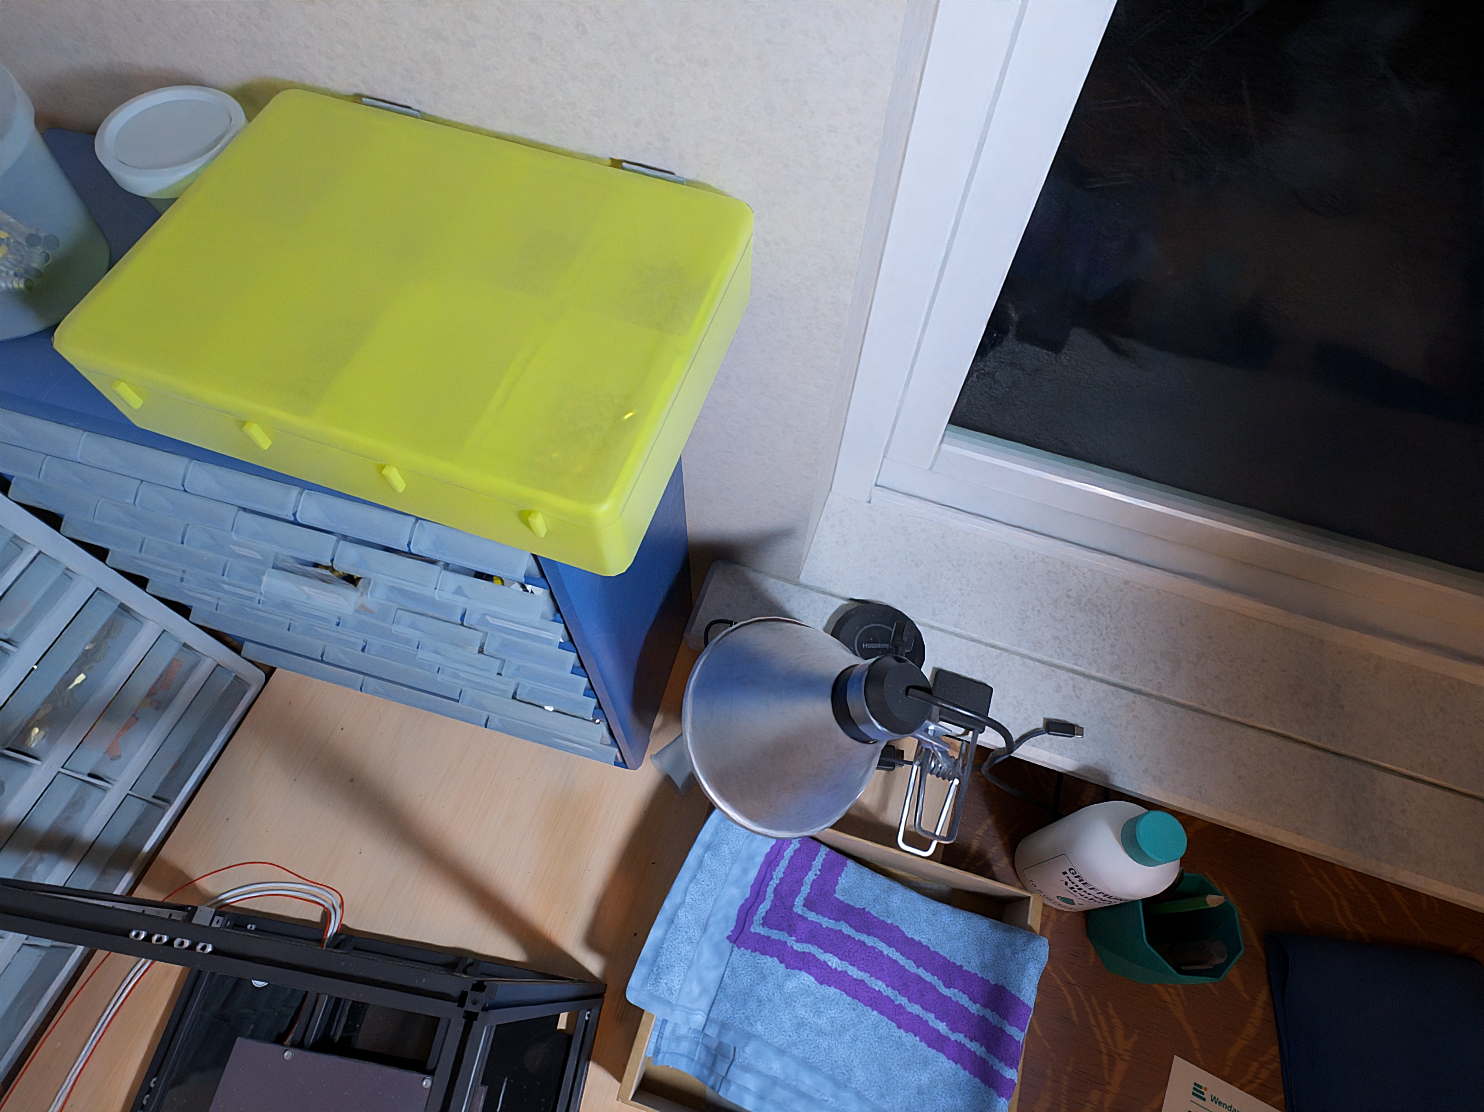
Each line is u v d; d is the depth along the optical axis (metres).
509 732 0.668
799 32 0.298
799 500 0.568
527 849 0.684
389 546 0.398
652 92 0.338
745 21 0.301
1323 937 0.668
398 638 0.521
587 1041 0.610
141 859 0.677
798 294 0.406
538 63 0.344
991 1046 0.560
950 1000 0.589
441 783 0.708
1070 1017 0.646
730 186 0.365
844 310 0.405
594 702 0.545
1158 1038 0.641
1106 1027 0.644
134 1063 0.612
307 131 0.367
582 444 0.294
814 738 0.462
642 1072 0.594
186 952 0.332
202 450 0.357
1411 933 0.678
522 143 0.383
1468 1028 0.635
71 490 0.426
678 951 0.584
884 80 0.302
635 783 0.710
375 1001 0.325
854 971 0.582
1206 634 0.657
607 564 0.315
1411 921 0.682
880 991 0.579
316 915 0.659
